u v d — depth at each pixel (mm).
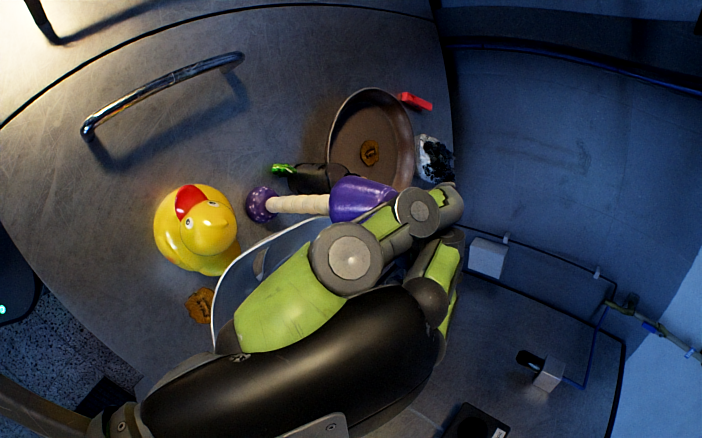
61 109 89
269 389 62
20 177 88
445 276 86
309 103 252
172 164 189
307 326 67
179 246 195
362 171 352
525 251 671
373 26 241
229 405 60
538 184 511
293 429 66
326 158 276
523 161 502
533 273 694
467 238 811
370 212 86
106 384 816
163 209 181
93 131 112
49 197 119
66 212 136
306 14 181
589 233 469
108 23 68
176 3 95
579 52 174
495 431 468
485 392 599
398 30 269
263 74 200
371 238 76
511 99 407
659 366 393
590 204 423
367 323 69
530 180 522
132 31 90
